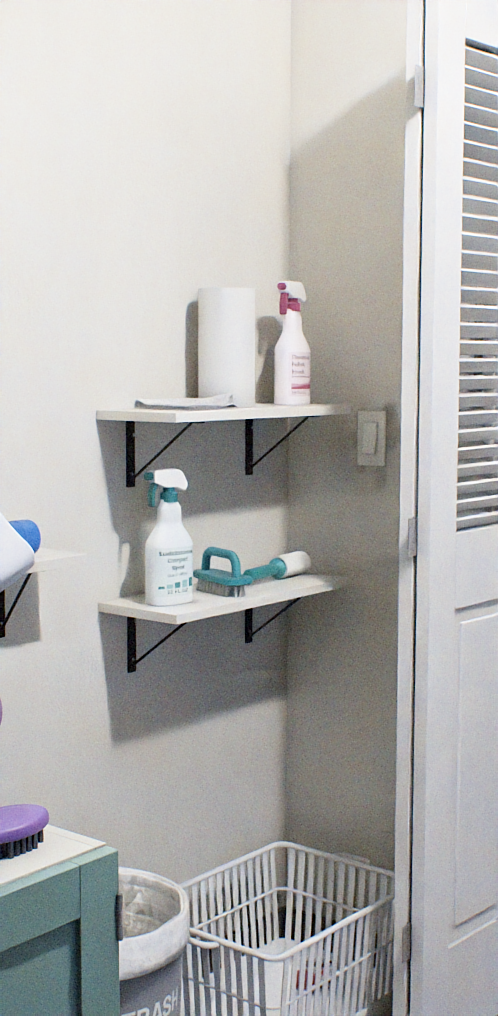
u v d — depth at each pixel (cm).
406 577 245.4
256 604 261.3
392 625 285.1
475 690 257.3
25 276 237.2
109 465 256.3
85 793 257.2
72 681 252.6
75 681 253.2
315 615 297.7
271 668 299.4
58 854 137.1
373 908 262.2
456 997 259.4
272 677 299.9
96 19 246.1
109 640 259.4
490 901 267.1
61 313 244.3
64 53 240.7
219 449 280.7
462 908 259.3
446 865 253.3
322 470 293.4
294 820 306.0
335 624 294.4
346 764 295.5
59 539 247.6
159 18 258.6
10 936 128.3
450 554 246.9
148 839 271.9
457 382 244.6
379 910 281.9
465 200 243.1
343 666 294.0
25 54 233.8
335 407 277.0
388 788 289.0
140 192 257.8
